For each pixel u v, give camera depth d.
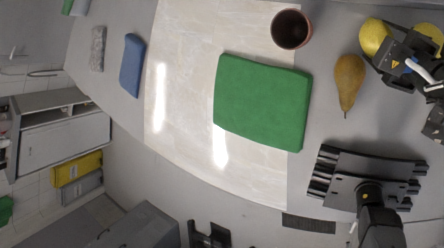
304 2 0.416
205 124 0.329
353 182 0.261
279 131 0.317
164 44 0.388
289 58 0.381
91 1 0.446
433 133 0.315
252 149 0.317
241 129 0.314
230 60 0.360
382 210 0.174
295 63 0.379
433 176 0.288
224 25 0.403
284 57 0.382
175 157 0.289
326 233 0.784
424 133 0.321
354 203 0.250
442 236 0.221
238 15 0.410
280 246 0.721
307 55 0.384
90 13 0.427
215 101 0.332
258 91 0.341
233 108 0.327
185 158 0.292
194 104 0.343
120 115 0.309
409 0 0.351
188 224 0.673
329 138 0.331
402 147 0.318
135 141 0.931
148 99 0.336
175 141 0.305
